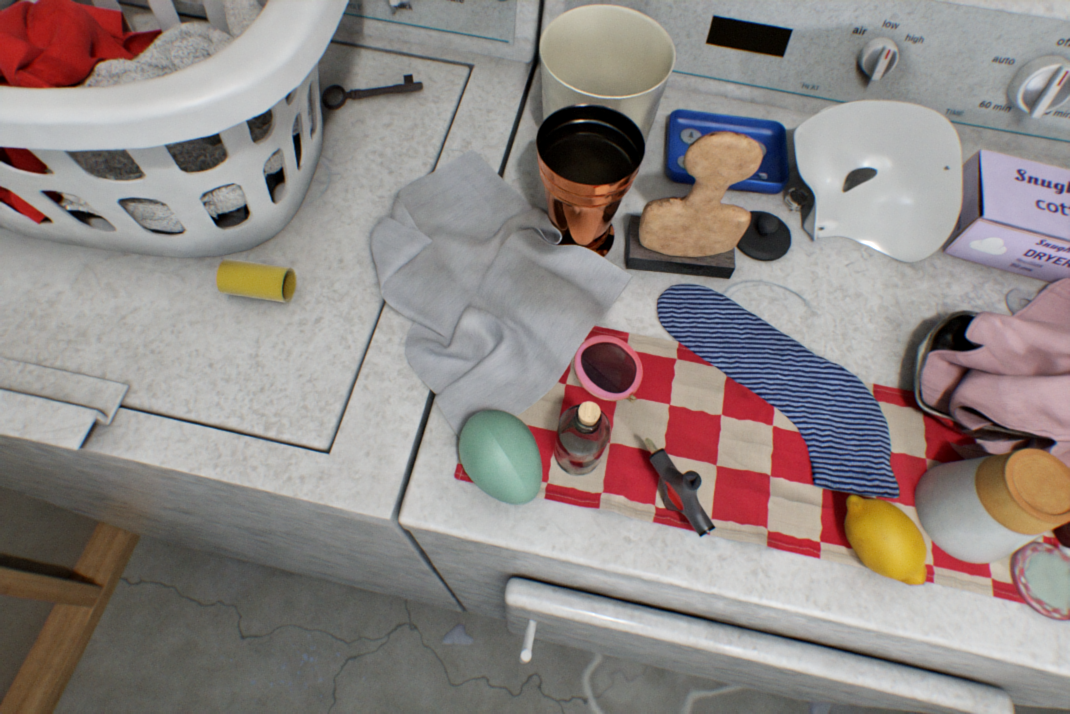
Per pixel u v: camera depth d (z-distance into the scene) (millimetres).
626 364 579
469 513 529
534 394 576
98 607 1295
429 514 528
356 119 718
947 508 510
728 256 628
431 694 1269
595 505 530
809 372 595
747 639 650
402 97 735
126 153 531
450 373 583
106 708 1239
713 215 559
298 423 557
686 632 650
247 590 1342
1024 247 625
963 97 709
